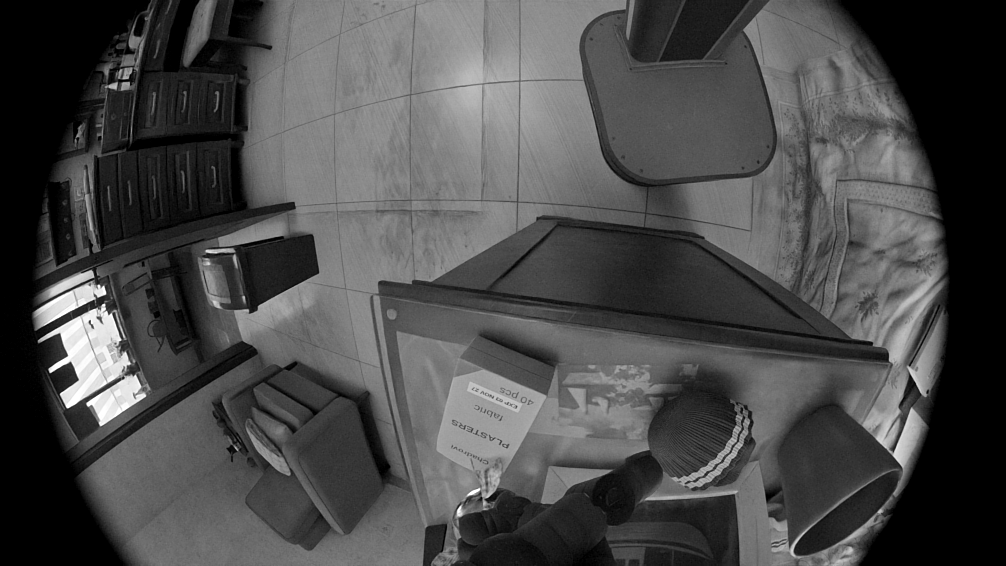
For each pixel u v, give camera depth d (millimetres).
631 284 328
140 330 1968
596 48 514
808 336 165
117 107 453
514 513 81
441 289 245
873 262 311
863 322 340
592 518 54
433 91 903
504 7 719
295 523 1102
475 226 1025
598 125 601
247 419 1196
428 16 797
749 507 143
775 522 143
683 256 488
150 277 1851
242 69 1150
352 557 1182
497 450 214
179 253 2242
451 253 1090
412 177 1040
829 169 434
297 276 1225
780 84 504
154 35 439
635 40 407
